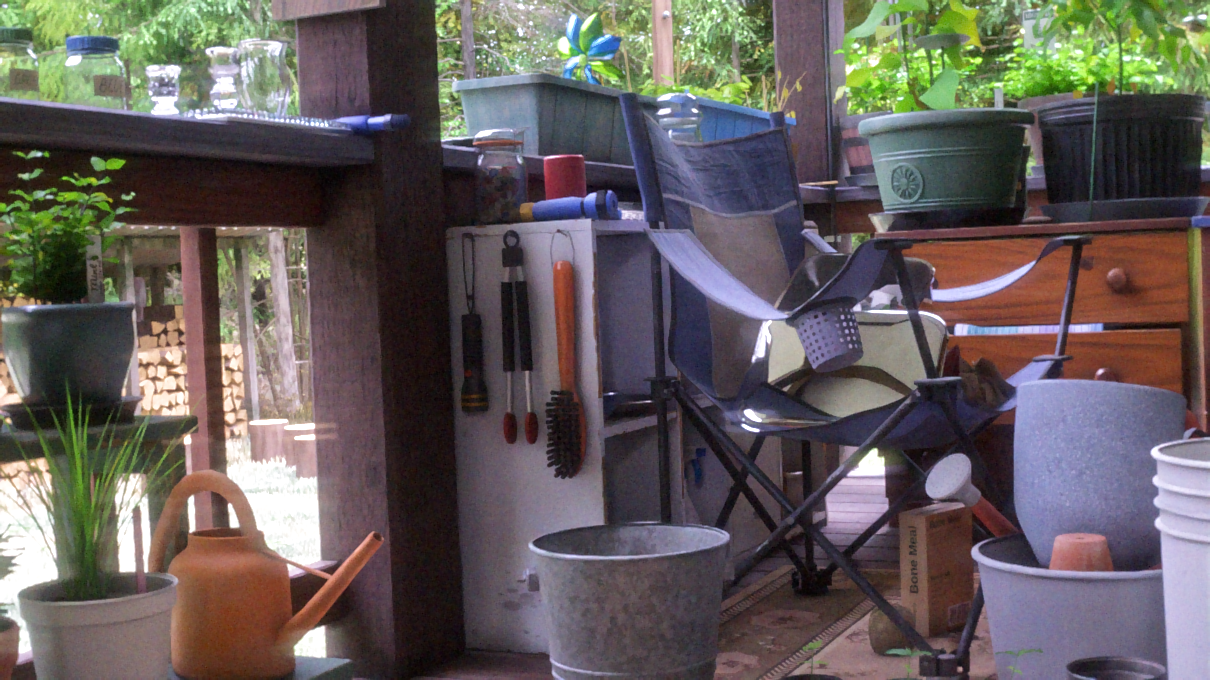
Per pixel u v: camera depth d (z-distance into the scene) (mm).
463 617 2456
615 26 23179
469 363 2384
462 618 2425
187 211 2010
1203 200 3288
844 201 4265
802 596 2714
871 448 2140
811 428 2223
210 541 1376
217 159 2063
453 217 2503
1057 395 2027
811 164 4296
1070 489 1998
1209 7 14589
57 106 1676
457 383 2437
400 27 2294
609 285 2655
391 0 2273
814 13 4267
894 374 2260
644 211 2337
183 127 1863
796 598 2700
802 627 2478
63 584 1249
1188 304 3112
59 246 1476
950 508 2420
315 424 2307
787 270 2631
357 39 2238
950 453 2573
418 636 2308
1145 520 1988
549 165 2551
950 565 2409
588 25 3474
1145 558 2028
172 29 16013
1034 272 3241
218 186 2067
